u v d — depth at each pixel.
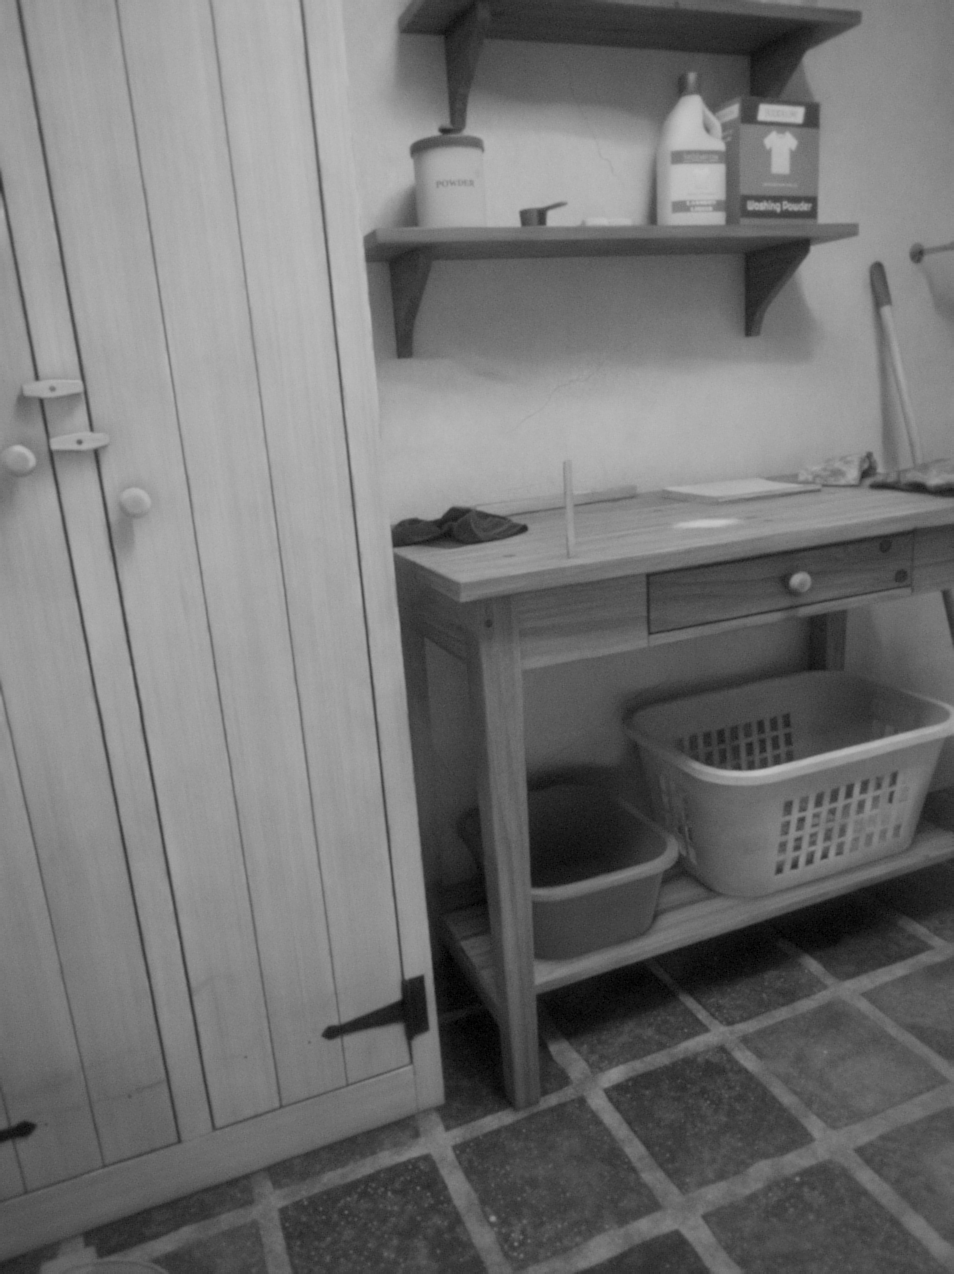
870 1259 1.162
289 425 1.151
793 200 1.722
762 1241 1.197
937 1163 1.292
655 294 1.786
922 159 1.949
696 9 1.505
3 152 0.980
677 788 1.692
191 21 1.018
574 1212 1.259
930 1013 1.586
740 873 1.642
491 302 1.668
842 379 1.994
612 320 1.764
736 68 1.747
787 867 1.659
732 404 1.904
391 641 1.263
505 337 1.692
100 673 1.130
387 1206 1.289
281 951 1.302
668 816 1.897
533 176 1.647
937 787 2.384
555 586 1.215
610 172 1.699
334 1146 1.399
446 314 1.642
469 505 1.690
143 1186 1.300
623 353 1.787
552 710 1.901
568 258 1.704
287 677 1.219
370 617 1.244
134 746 1.165
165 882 1.217
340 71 1.085
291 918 1.297
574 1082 1.494
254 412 1.132
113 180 1.023
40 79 0.978
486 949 1.569
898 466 2.105
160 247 1.055
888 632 2.204
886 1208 1.233
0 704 1.096
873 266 1.944
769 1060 1.507
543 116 1.630
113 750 1.156
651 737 1.718
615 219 1.562
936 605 2.243
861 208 1.919
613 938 1.548
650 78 1.689
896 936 1.802
